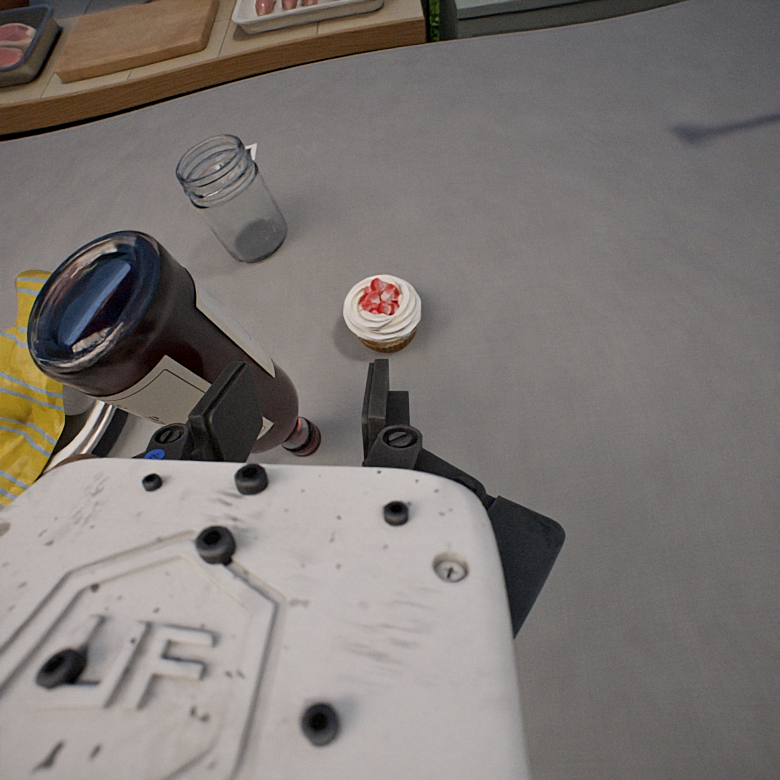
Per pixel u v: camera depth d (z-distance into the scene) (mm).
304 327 365
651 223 364
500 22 701
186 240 432
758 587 243
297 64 657
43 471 307
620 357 319
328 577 51
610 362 319
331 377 345
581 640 250
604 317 334
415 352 343
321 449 324
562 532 82
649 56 468
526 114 443
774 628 234
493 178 405
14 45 730
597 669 241
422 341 346
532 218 380
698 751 217
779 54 435
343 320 362
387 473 69
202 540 51
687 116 417
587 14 690
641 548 266
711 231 353
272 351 361
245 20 617
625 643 244
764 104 409
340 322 362
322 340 358
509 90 467
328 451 323
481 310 349
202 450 106
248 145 485
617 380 313
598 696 234
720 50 453
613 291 341
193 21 667
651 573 259
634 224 365
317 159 450
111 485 64
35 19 769
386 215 401
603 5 678
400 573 52
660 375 309
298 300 377
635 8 685
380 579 51
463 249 374
